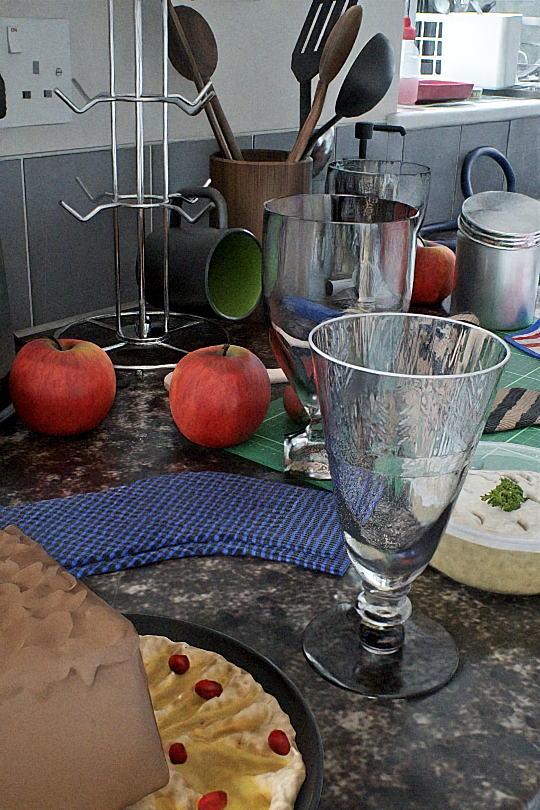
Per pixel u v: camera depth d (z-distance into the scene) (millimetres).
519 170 1544
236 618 471
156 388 757
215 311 817
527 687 428
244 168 870
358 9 830
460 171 1399
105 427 683
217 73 980
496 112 1409
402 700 417
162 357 826
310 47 924
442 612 481
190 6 927
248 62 1010
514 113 1453
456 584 506
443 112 1300
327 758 383
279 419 698
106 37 861
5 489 590
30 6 793
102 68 868
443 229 1359
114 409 715
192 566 514
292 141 1089
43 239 861
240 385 620
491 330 919
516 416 696
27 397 639
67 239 882
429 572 516
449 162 1368
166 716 367
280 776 333
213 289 893
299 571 513
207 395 616
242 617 472
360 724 402
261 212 883
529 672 438
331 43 821
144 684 295
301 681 428
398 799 363
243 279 874
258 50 1017
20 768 288
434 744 392
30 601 306
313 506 567
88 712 288
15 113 801
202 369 619
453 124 1328
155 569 510
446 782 372
